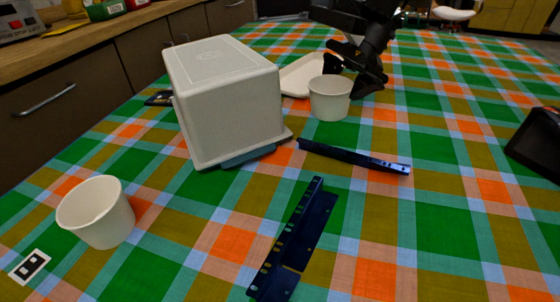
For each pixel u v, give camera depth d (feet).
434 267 0.868
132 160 1.450
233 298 0.840
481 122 1.540
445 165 1.264
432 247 0.930
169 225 1.087
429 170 1.246
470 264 0.858
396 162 1.307
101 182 1.074
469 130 1.480
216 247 0.999
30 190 1.296
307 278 0.884
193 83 1.114
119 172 1.375
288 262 0.932
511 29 10.563
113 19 2.253
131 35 2.316
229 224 1.081
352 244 0.975
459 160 1.285
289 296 0.818
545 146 1.135
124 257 0.967
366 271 0.886
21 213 1.163
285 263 0.929
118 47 2.204
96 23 2.222
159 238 1.037
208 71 1.213
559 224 0.937
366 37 1.440
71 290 0.854
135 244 1.014
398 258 0.912
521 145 1.224
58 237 1.043
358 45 1.460
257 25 3.737
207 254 0.975
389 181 1.211
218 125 1.214
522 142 1.220
